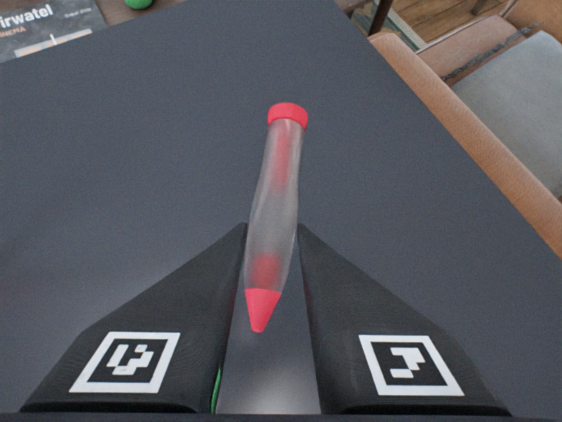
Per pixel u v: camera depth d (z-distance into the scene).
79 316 0.247
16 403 0.224
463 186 0.329
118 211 0.278
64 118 0.301
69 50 0.327
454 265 0.299
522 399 0.266
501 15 0.954
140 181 0.289
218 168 0.303
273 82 0.345
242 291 0.268
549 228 0.483
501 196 0.331
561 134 0.689
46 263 0.257
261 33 0.366
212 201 0.291
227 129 0.318
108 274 0.260
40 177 0.280
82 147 0.294
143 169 0.294
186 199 0.289
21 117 0.296
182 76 0.333
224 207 0.291
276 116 0.200
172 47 0.344
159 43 0.344
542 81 0.731
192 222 0.283
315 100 0.343
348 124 0.338
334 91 0.350
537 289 0.301
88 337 0.086
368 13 1.477
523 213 0.489
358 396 0.071
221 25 0.362
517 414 0.262
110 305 0.252
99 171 0.288
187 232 0.279
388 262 0.292
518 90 0.718
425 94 0.544
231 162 0.307
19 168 0.280
